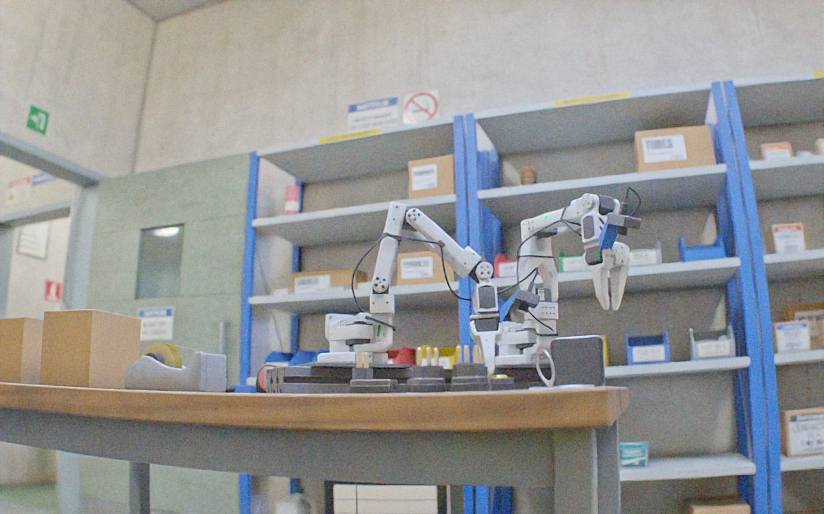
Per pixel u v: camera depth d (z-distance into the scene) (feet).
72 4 10.825
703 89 7.490
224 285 9.923
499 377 2.864
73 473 10.294
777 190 7.869
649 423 8.207
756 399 6.515
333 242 10.294
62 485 10.334
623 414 8.352
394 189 10.274
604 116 8.350
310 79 11.368
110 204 11.125
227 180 10.375
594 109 8.141
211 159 10.588
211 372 2.721
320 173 10.370
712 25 9.108
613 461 3.556
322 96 11.184
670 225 8.707
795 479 7.367
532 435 2.042
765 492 6.240
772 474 6.261
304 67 11.484
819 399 7.496
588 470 1.932
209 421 2.316
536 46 10.018
